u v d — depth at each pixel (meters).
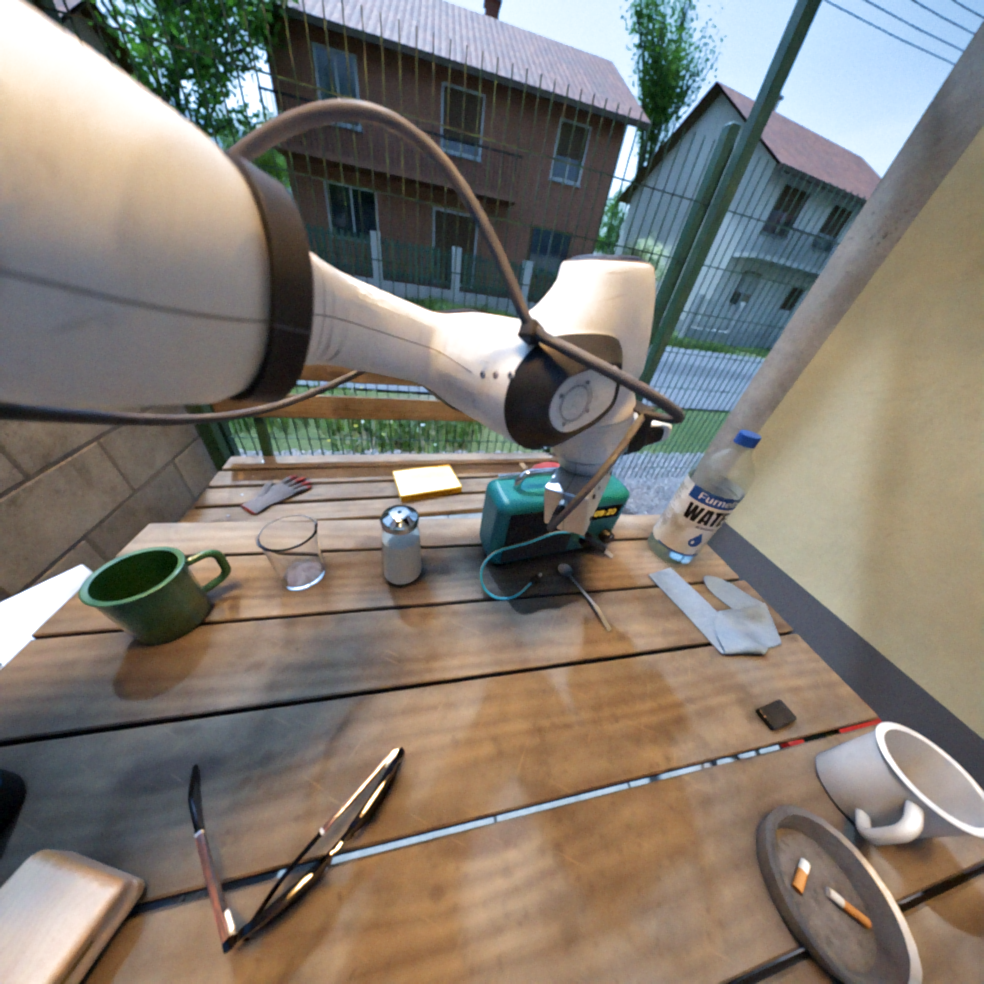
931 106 0.799
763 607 0.536
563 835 0.290
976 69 0.735
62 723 0.302
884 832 0.281
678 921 0.260
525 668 0.410
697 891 0.274
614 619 0.488
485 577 0.520
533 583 0.516
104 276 0.078
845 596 0.979
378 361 0.239
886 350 0.884
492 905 0.253
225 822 0.267
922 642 0.832
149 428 1.044
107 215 0.075
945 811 0.301
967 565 0.762
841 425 0.979
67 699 0.317
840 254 0.973
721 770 0.349
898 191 0.855
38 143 0.066
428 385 0.286
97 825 0.256
